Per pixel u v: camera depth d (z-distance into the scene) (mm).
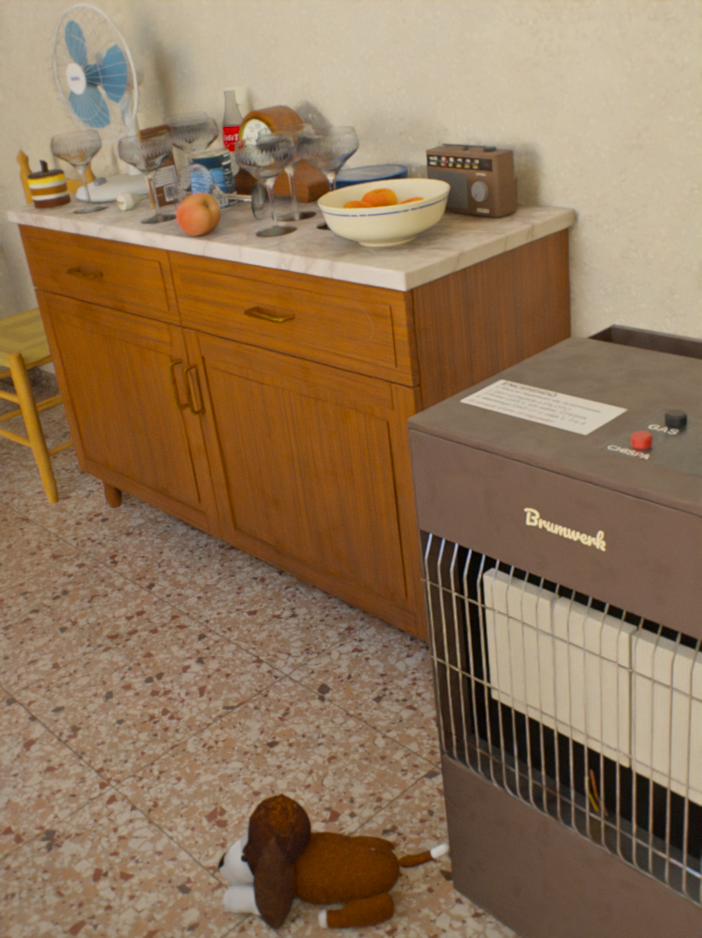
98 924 1533
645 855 1155
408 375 1625
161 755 1859
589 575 1018
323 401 1826
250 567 2423
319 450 1888
